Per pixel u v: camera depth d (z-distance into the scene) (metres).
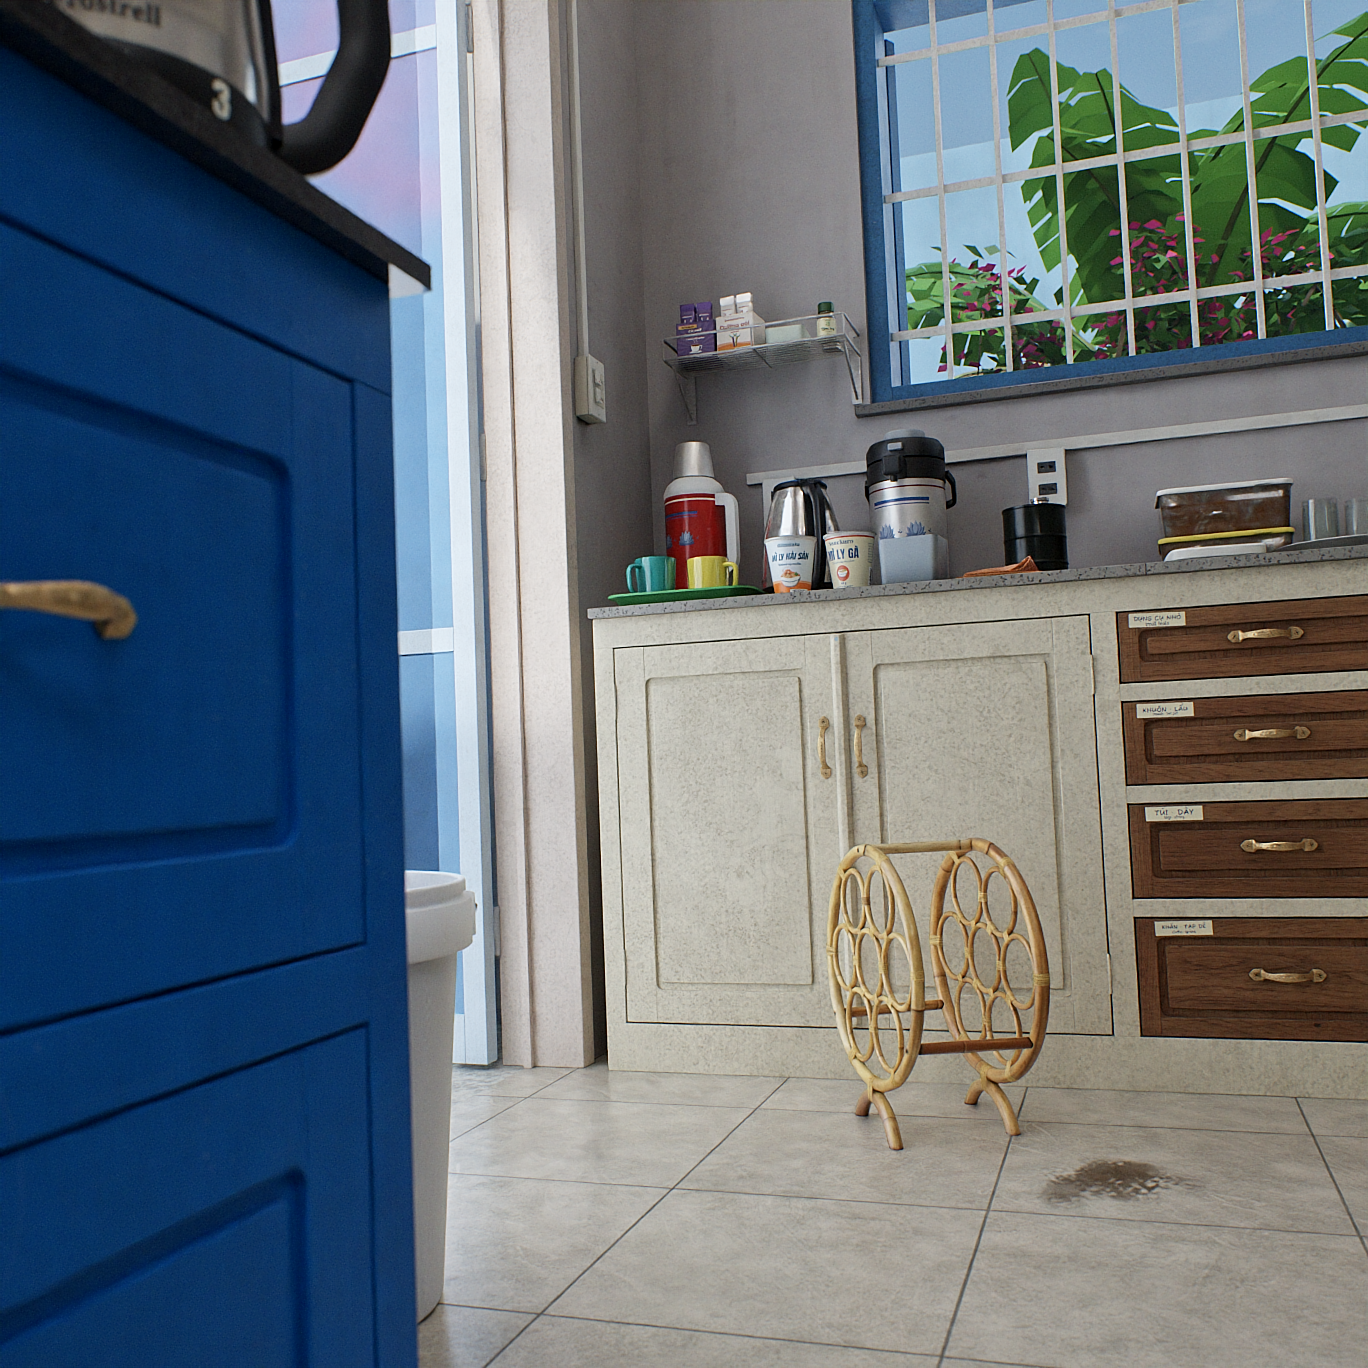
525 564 2.484
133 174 0.594
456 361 2.495
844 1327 1.260
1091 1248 1.436
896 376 2.906
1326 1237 1.441
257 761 0.658
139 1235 0.562
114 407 0.585
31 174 0.537
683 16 3.010
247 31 0.665
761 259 2.924
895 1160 1.778
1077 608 2.151
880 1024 2.226
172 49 0.619
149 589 0.592
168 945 0.588
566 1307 1.333
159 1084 0.577
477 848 2.435
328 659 0.718
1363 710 2.016
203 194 0.639
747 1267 1.420
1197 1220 1.508
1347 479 2.522
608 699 2.411
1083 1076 2.116
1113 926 2.112
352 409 0.757
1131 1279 1.347
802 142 2.905
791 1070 2.271
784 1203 1.622
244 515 0.659
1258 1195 1.584
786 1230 1.528
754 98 2.945
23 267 0.531
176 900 0.595
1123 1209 1.554
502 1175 1.780
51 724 0.534
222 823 0.631
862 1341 1.228
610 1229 1.554
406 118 2.560
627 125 2.968
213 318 0.648
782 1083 2.231
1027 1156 1.773
